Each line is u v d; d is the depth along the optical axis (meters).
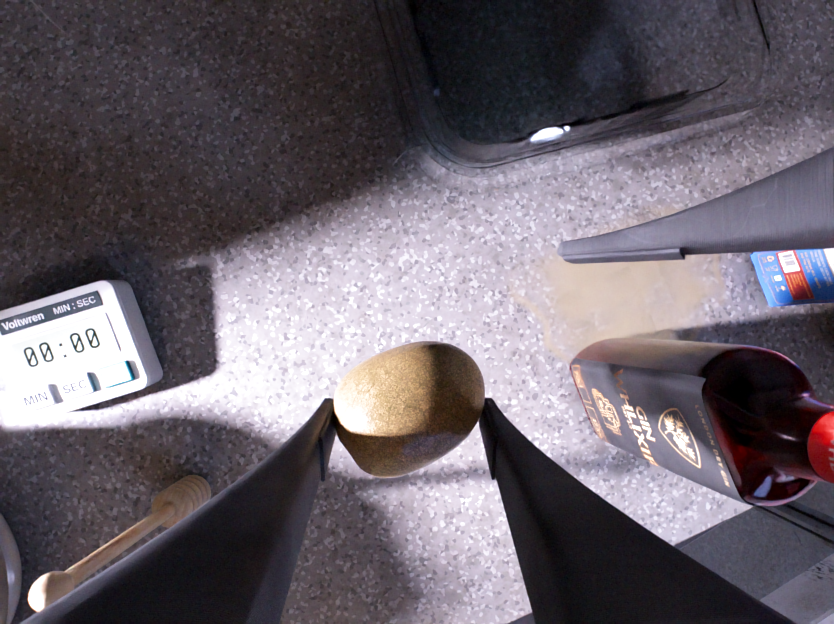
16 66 0.261
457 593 0.263
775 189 0.091
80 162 0.261
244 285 0.263
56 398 0.238
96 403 0.257
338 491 0.262
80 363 0.237
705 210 0.098
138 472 0.257
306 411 0.262
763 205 0.092
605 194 0.274
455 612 0.262
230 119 0.266
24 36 0.262
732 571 1.181
